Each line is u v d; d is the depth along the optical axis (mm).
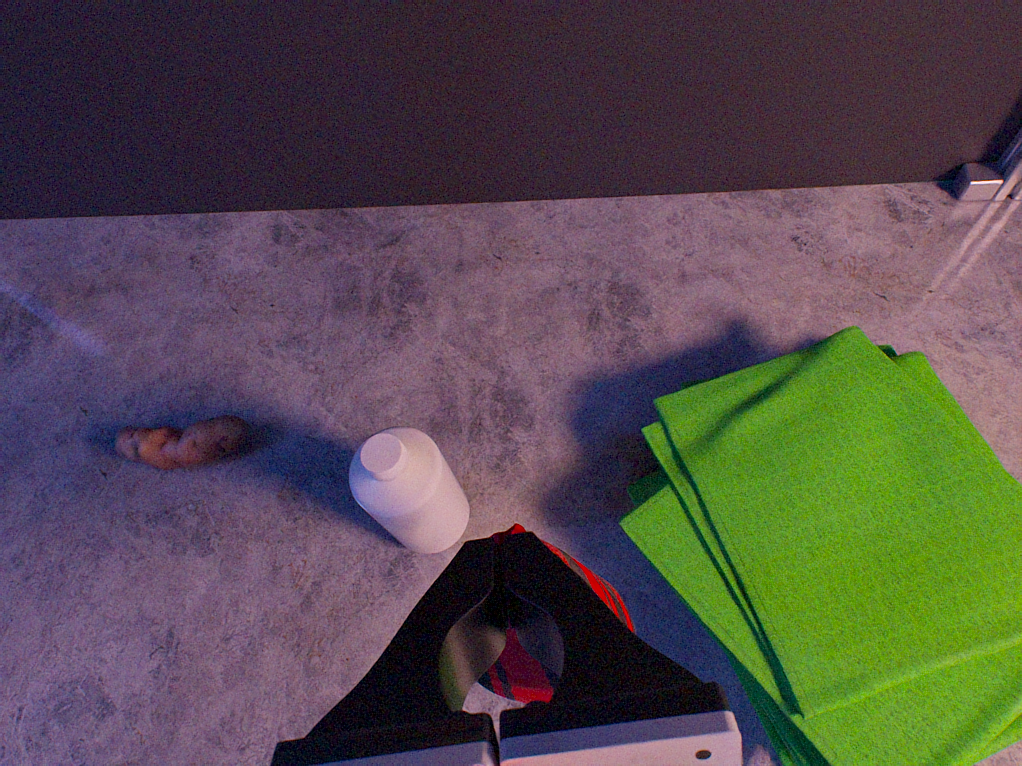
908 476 524
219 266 805
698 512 538
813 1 563
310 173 772
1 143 764
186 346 760
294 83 664
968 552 489
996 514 497
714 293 704
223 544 651
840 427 544
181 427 714
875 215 721
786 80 629
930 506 510
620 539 605
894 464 529
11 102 710
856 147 694
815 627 482
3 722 605
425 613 172
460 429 672
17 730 600
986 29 578
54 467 712
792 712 469
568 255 749
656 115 671
